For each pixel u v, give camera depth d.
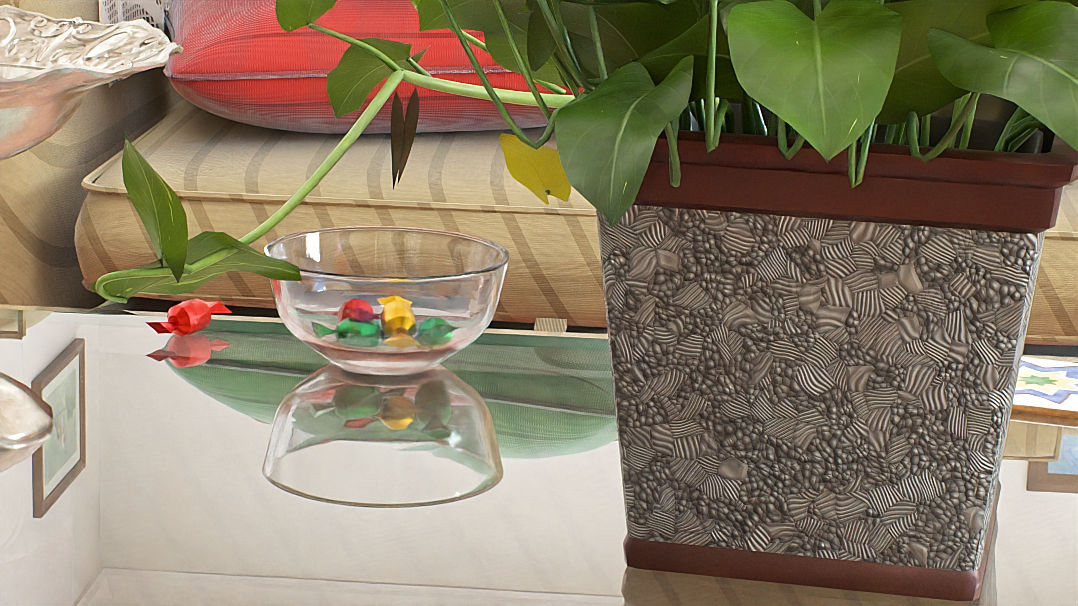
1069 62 0.919
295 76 2.000
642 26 1.022
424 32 2.016
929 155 0.987
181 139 2.088
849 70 0.898
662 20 1.016
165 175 1.975
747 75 0.908
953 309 1.021
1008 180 0.993
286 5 1.166
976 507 1.045
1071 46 0.926
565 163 0.942
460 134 2.100
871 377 1.036
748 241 1.030
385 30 2.013
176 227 1.071
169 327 1.419
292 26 1.175
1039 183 0.991
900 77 0.999
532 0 1.128
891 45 0.900
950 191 1.003
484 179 1.963
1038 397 1.347
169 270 1.087
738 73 0.910
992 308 1.017
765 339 1.041
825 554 1.064
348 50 1.199
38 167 2.003
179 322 1.426
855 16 0.930
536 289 1.935
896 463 1.046
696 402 1.056
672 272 1.041
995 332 1.020
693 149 1.014
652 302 1.046
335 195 1.948
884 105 1.009
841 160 1.003
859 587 1.064
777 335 1.039
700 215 1.031
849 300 1.029
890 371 1.034
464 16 1.098
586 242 1.927
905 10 0.979
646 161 0.925
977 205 1.002
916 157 0.990
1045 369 1.402
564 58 1.038
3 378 1.260
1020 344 1.025
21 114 1.183
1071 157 0.993
